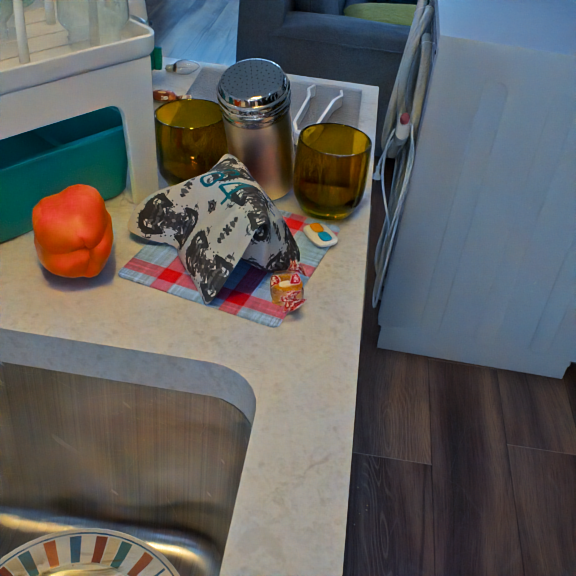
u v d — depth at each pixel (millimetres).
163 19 3988
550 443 1783
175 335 611
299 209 790
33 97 608
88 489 709
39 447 682
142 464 678
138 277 665
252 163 745
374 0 3093
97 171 729
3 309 615
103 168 733
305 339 623
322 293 676
